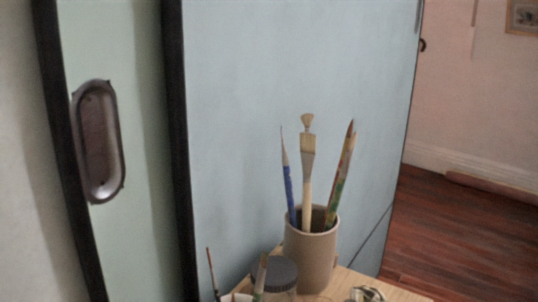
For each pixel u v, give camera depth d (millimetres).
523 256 1989
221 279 699
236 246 714
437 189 2571
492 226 2224
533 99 2287
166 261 616
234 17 556
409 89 1481
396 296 729
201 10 500
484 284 1830
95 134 462
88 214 471
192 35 499
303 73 761
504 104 2394
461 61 2451
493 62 2347
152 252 584
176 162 539
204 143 571
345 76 933
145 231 562
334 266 794
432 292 1803
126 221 527
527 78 2267
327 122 910
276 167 763
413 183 2635
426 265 1963
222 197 641
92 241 483
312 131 856
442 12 2410
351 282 763
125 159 501
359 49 967
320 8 755
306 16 718
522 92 2310
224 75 570
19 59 387
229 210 667
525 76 2270
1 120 386
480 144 2559
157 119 531
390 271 1933
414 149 2797
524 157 2427
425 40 2527
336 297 730
